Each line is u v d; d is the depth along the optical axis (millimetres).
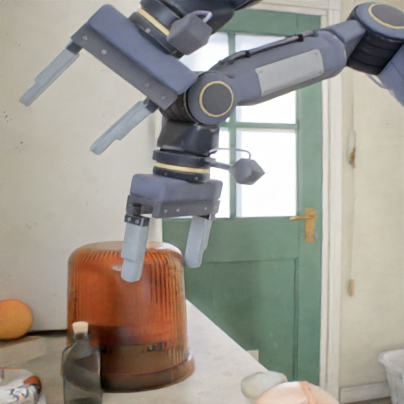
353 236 2235
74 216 738
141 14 437
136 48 442
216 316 2127
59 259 735
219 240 2105
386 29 643
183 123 546
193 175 543
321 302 2240
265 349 2191
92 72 737
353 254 2240
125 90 750
